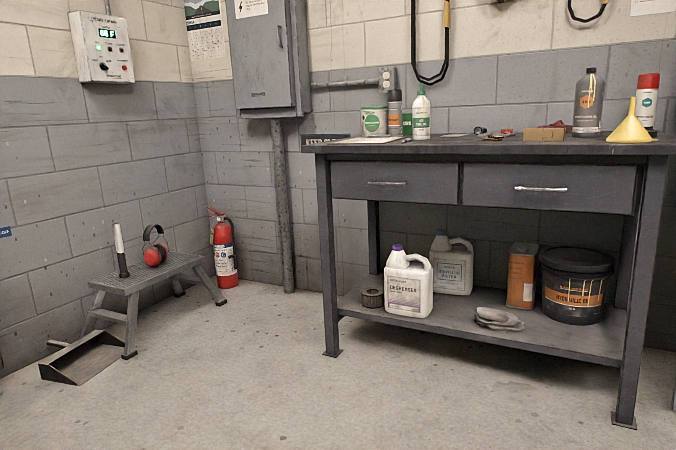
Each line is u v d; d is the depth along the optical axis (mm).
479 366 1821
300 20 2214
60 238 2065
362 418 1548
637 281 1344
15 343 1929
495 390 1665
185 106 2657
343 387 1724
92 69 2045
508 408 1564
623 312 1787
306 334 2146
